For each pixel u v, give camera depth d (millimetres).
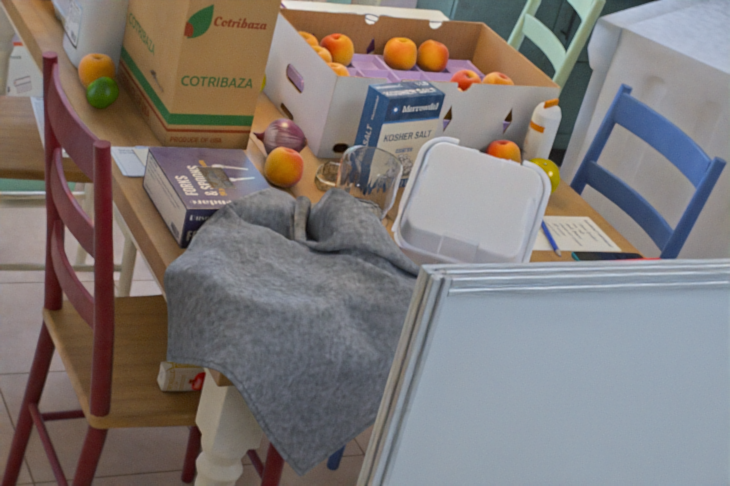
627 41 3570
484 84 2823
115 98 2695
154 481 3009
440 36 3124
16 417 3089
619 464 1598
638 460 1608
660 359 1534
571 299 1430
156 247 2311
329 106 2705
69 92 2748
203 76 2588
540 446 1526
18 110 3336
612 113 2959
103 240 2227
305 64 2795
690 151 2780
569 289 1392
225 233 2259
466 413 1453
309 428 2190
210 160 2460
